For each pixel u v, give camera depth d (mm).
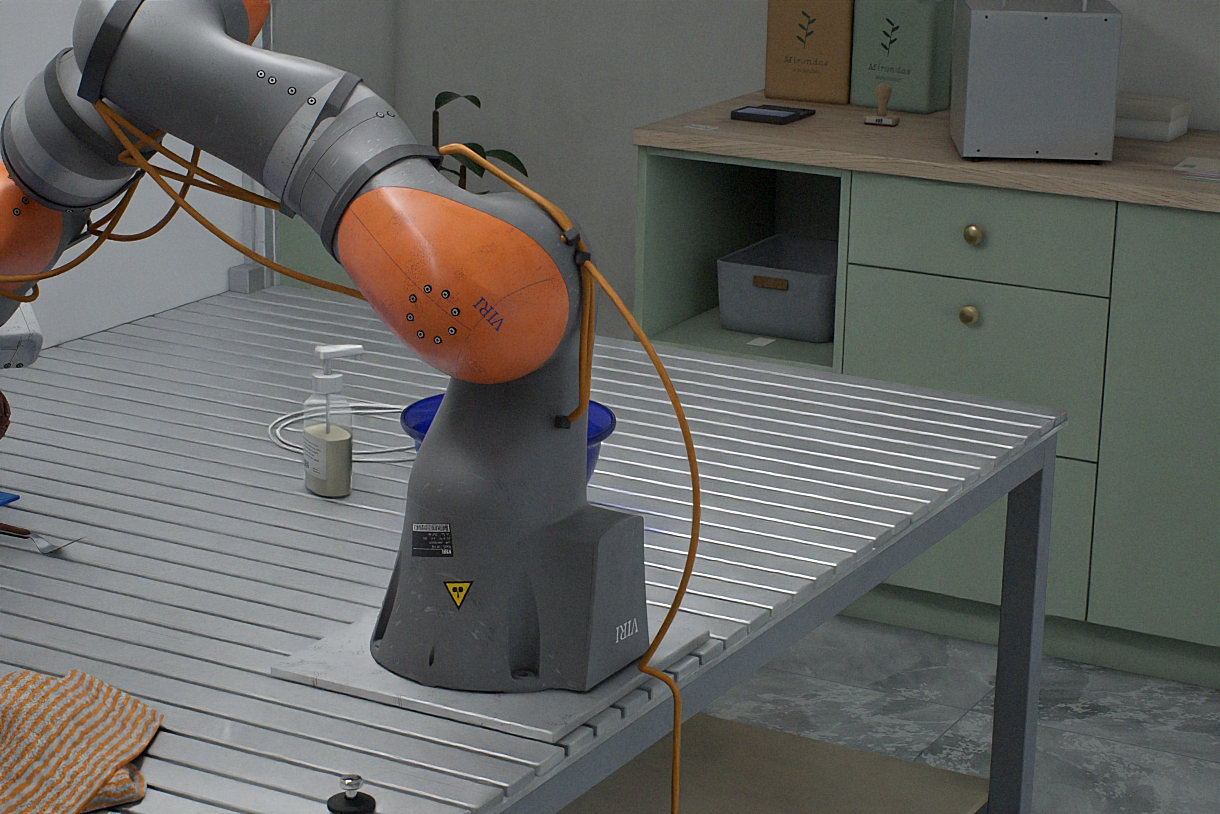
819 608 2913
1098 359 4576
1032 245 4586
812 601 2893
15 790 2238
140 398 3486
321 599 2773
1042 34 4560
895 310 4735
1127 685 4690
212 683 2545
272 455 3258
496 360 2424
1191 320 4483
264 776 2341
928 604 4910
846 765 3737
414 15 5765
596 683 2520
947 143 4796
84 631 2679
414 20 5768
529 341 2430
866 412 3505
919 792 3654
